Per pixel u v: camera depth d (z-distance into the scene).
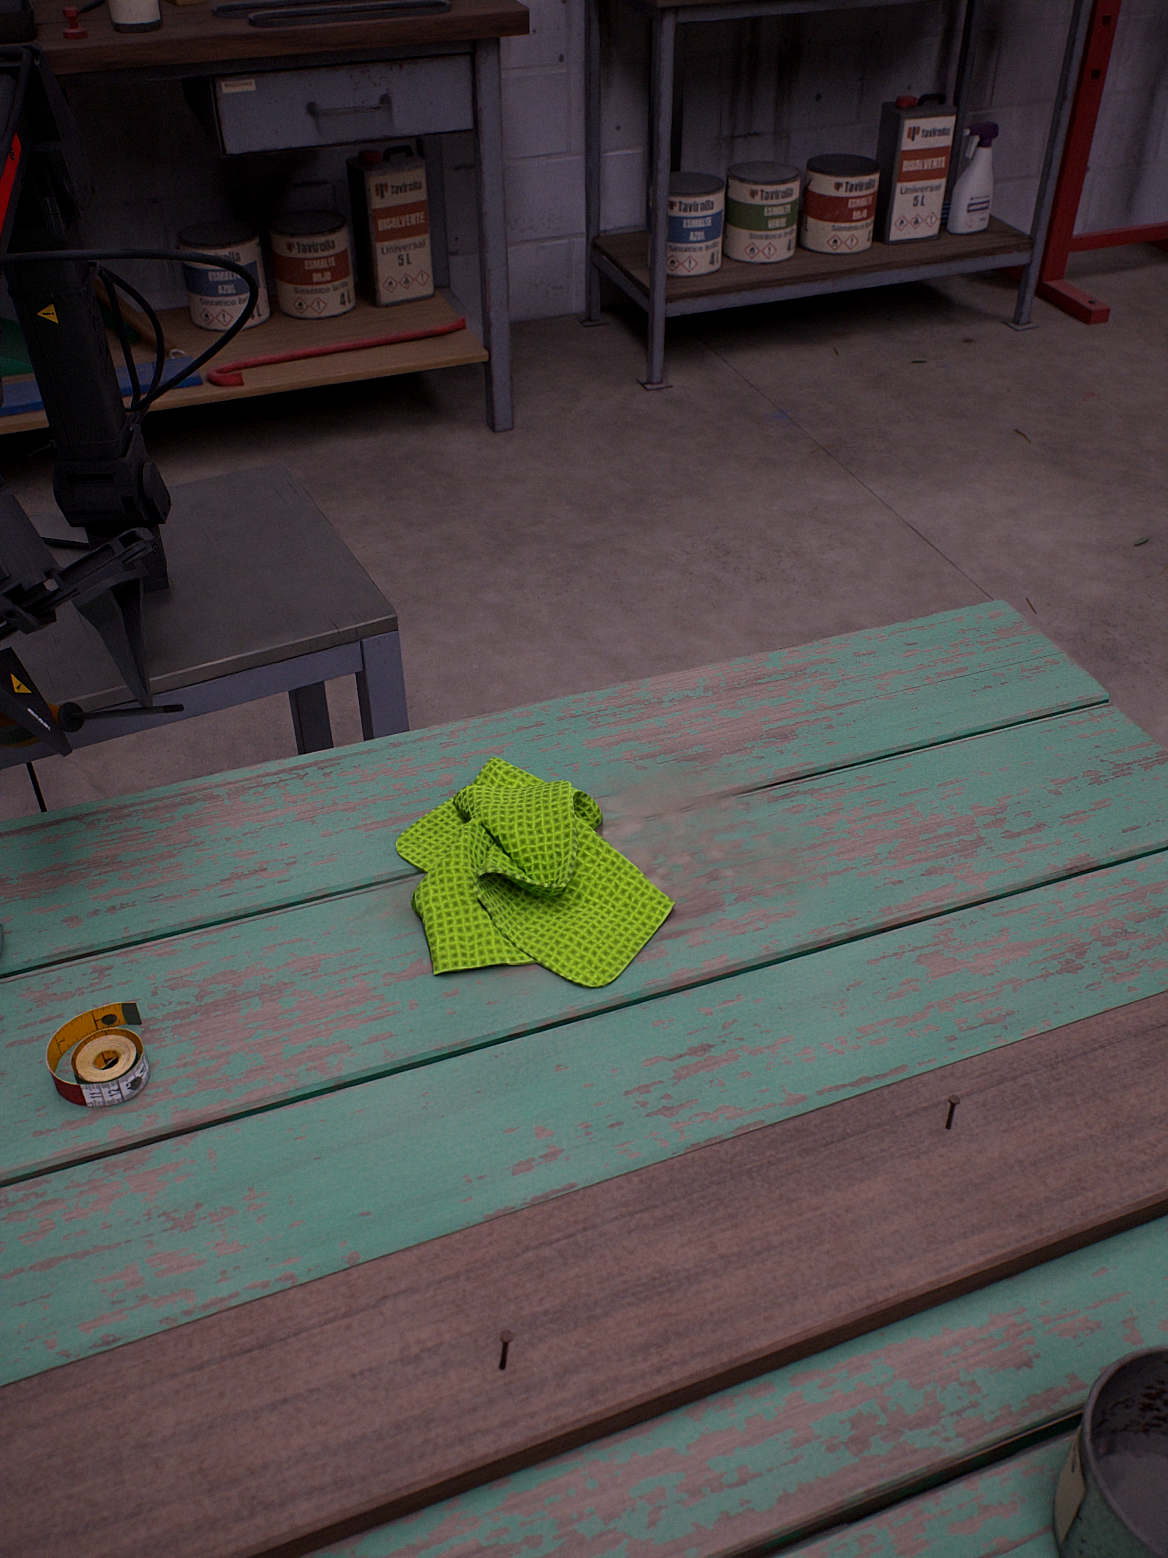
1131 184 4.141
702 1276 0.704
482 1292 0.698
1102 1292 0.723
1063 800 1.025
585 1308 0.691
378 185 3.127
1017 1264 0.721
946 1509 0.641
